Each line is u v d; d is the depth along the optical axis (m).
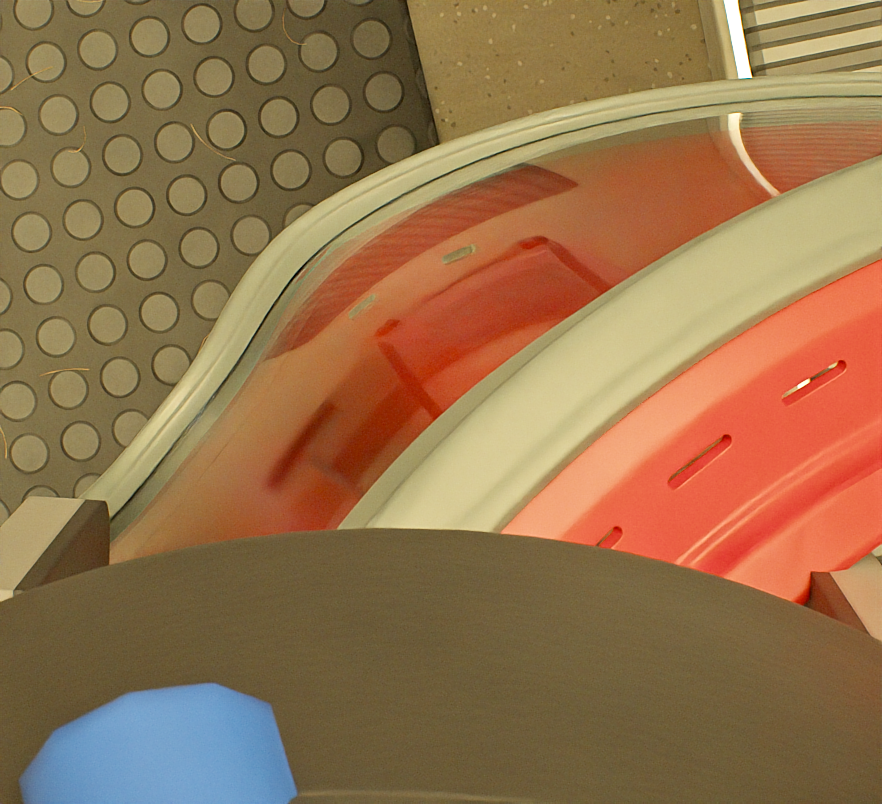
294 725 0.057
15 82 1.199
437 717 0.057
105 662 0.065
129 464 0.225
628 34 1.188
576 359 0.186
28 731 0.060
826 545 0.193
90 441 1.204
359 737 0.056
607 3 1.188
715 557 0.190
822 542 0.193
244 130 1.193
